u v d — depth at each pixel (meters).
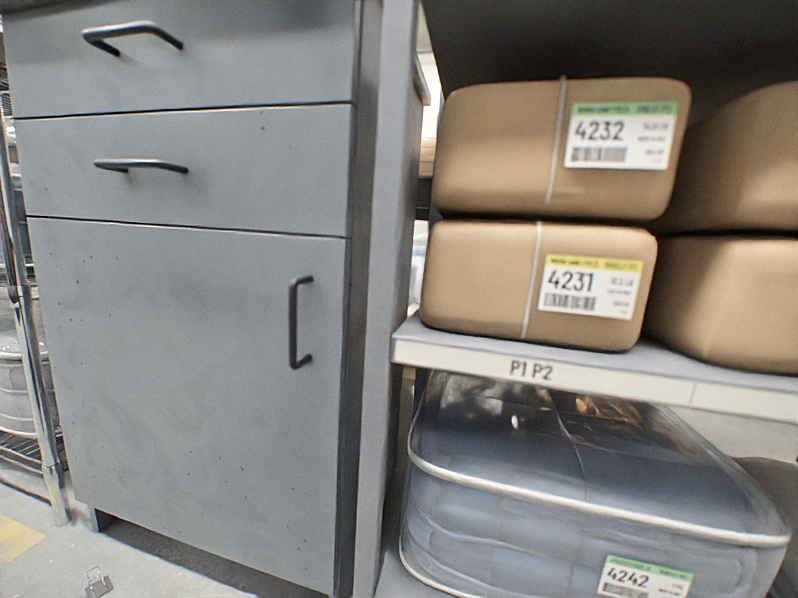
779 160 0.272
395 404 0.763
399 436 1.027
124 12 0.382
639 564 0.347
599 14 0.301
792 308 0.283
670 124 0.280
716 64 0.362
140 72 0.392
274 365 0.420
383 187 0.323
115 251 0.454
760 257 0.288
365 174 0.397
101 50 0.400
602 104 0.291
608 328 0.325
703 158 0.335
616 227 0.320
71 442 0.565
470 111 0.326
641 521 0.341
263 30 0.344
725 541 0.324
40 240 0.490
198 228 0.434
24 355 0.558
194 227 0.435
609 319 0.323
